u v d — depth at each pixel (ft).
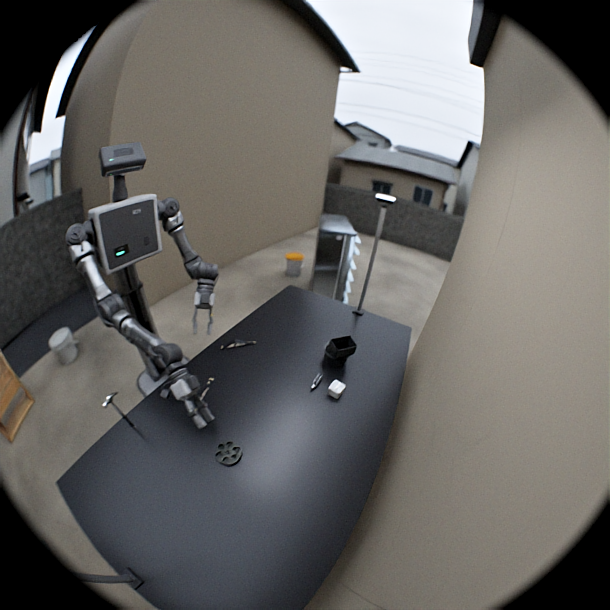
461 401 1.619
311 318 3.829
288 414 2.279
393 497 1.845
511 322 1.219
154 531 0.873
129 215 2.003
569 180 0.477
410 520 1.197
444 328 3.003
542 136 0.617
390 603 0.393
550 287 0.790
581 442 0.235
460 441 1.298
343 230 6.671
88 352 4.816
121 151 1.507
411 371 4.180
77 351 4.626
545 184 0.776
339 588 1.016
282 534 1.187
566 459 0.273
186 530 1.012
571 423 0.351
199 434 1.885
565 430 0.370
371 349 3.326
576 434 0.289
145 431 1.717
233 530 1.142
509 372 1.057
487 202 2.092
